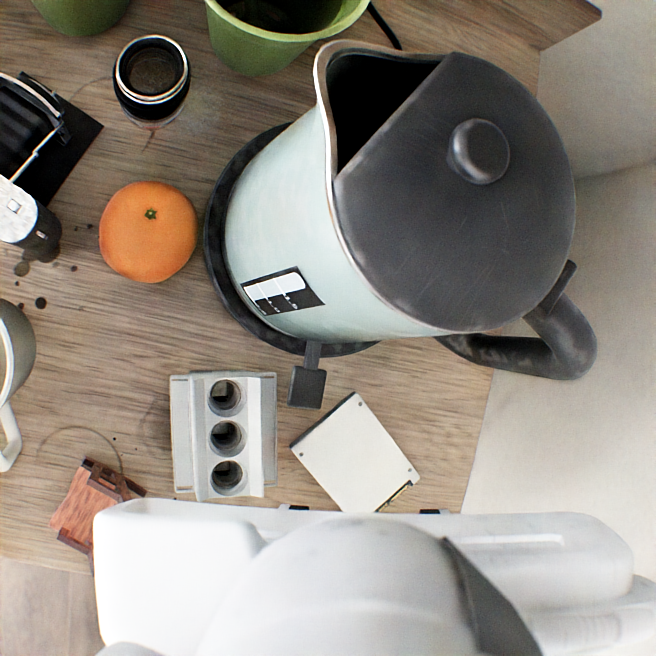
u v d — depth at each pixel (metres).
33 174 0.333
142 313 0.370
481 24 0.441
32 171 0.332
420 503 0.454
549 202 0.208
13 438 0.318
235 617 0.089
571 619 0.125
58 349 0.353
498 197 0.198
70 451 0.360
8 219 0.263
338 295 0.226
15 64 0.322
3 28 0.315
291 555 0.107
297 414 0.413
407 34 0.418
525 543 0.172
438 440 0.454
